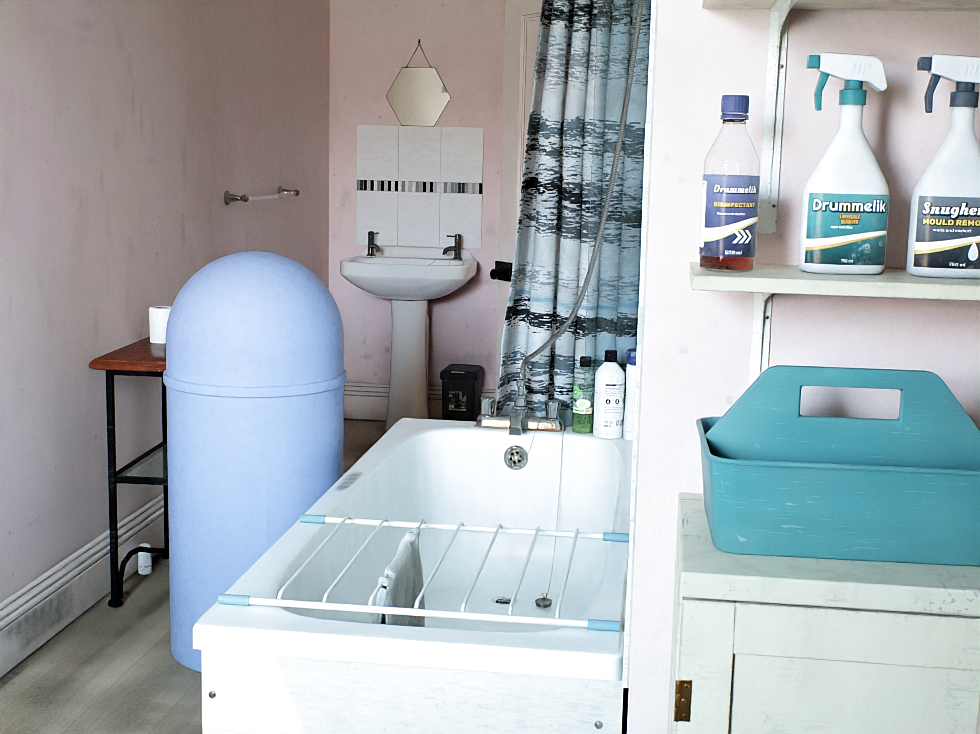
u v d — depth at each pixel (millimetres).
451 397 6231
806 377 1660
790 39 1770
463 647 2108
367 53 6283
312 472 3355
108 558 3949
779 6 1703
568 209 3736
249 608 2248
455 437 3722
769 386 1666
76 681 3324
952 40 1744
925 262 1669
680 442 1877
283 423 3284
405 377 6195
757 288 1617
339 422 3445
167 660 3472
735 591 1518
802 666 1538
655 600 1918
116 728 3065
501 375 3819
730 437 1681
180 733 3047
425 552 3680
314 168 6132
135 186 4077
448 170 6306
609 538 2677
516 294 3884
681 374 1861
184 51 4435
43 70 3447
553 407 3715
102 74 3805
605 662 2080
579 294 3798
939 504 1551
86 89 3705
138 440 4191
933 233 1660
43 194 3478
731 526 1585
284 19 5554
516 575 3686
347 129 6354
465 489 3732
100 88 3795
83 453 3792
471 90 6247
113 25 3864
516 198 5542
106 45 3823
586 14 3639
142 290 4169
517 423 3637
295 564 2548
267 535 3315
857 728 1541
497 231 6337
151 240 4223
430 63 6252
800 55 1772
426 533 3688
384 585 2312
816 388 1839
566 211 3739
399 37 6252
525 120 5468
